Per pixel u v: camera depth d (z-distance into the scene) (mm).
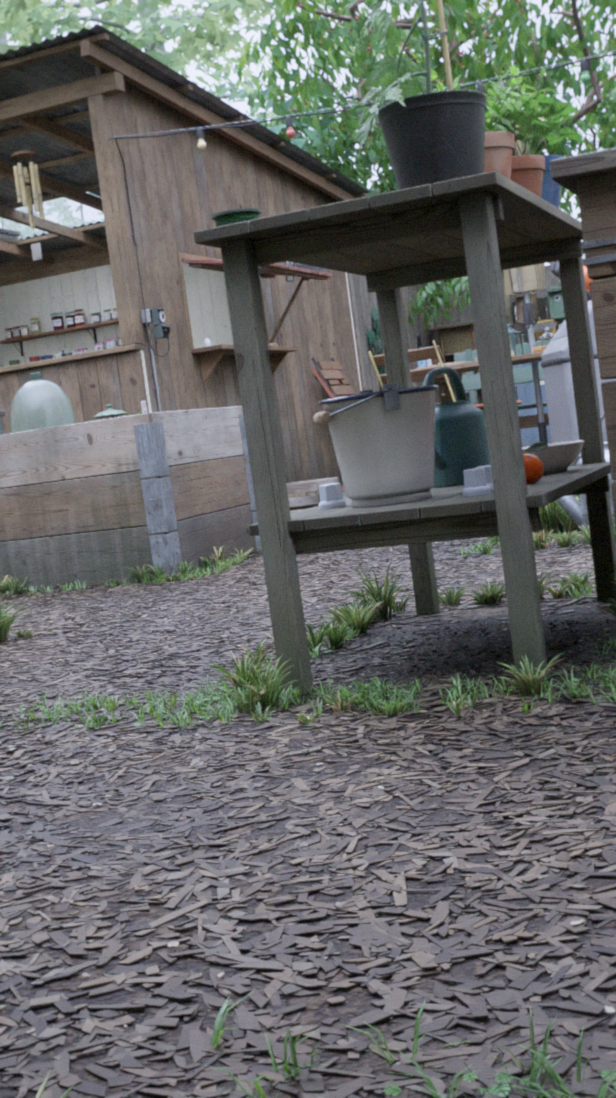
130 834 1541
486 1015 948
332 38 11664
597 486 2768
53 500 4748
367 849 1374
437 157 2034
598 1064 857
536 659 2071
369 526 2194
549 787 1505
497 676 2185
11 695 2614
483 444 2667
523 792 1502
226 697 2253
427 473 2305
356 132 2046
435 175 2041
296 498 6896
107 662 2885
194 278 10734
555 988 980
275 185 9063
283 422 8828
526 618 2068
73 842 1535
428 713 1956
